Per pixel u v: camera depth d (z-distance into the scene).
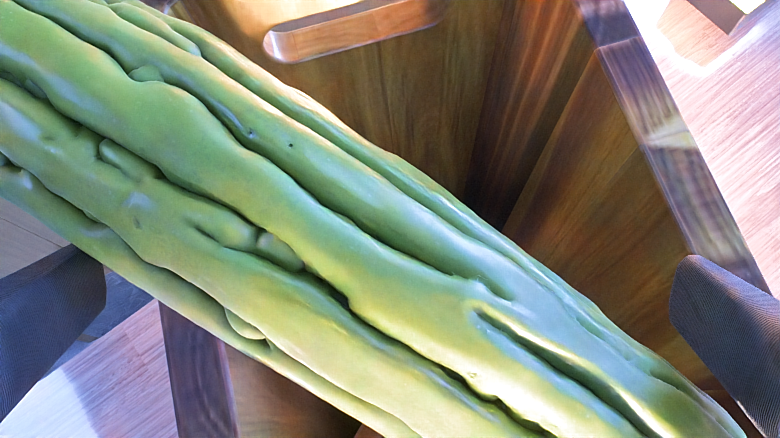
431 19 0.242
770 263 0.477
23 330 0.077
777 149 0.508
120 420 0.461
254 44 0.224
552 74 0.216
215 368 0.154
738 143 0.512
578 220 0.229
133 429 0.458
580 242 0.233
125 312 1.128
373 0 0.664
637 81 0.176
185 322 0.159
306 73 0.248
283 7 0.211
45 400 0.468
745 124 0.517
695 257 0.096
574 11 0.187
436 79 0.279
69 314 0.088
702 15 0.555
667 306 0.178
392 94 0.280
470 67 0.277
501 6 0.241
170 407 0.462
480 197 0.376
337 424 0.283
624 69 0.177
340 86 0.263
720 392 0.162
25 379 0.078
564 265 0.257
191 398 0.152
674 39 0.548
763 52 0.539
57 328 0.085
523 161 0.274
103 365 0.475
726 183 0.500
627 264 0.197
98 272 0.097
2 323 0.074
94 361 0.477
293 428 0.201
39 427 0.462
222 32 0.214
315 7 0.215
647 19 0.556
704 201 0.163
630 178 0.180
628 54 0.179
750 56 0.538
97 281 0.097
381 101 0.283
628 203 0.185
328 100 0.270
